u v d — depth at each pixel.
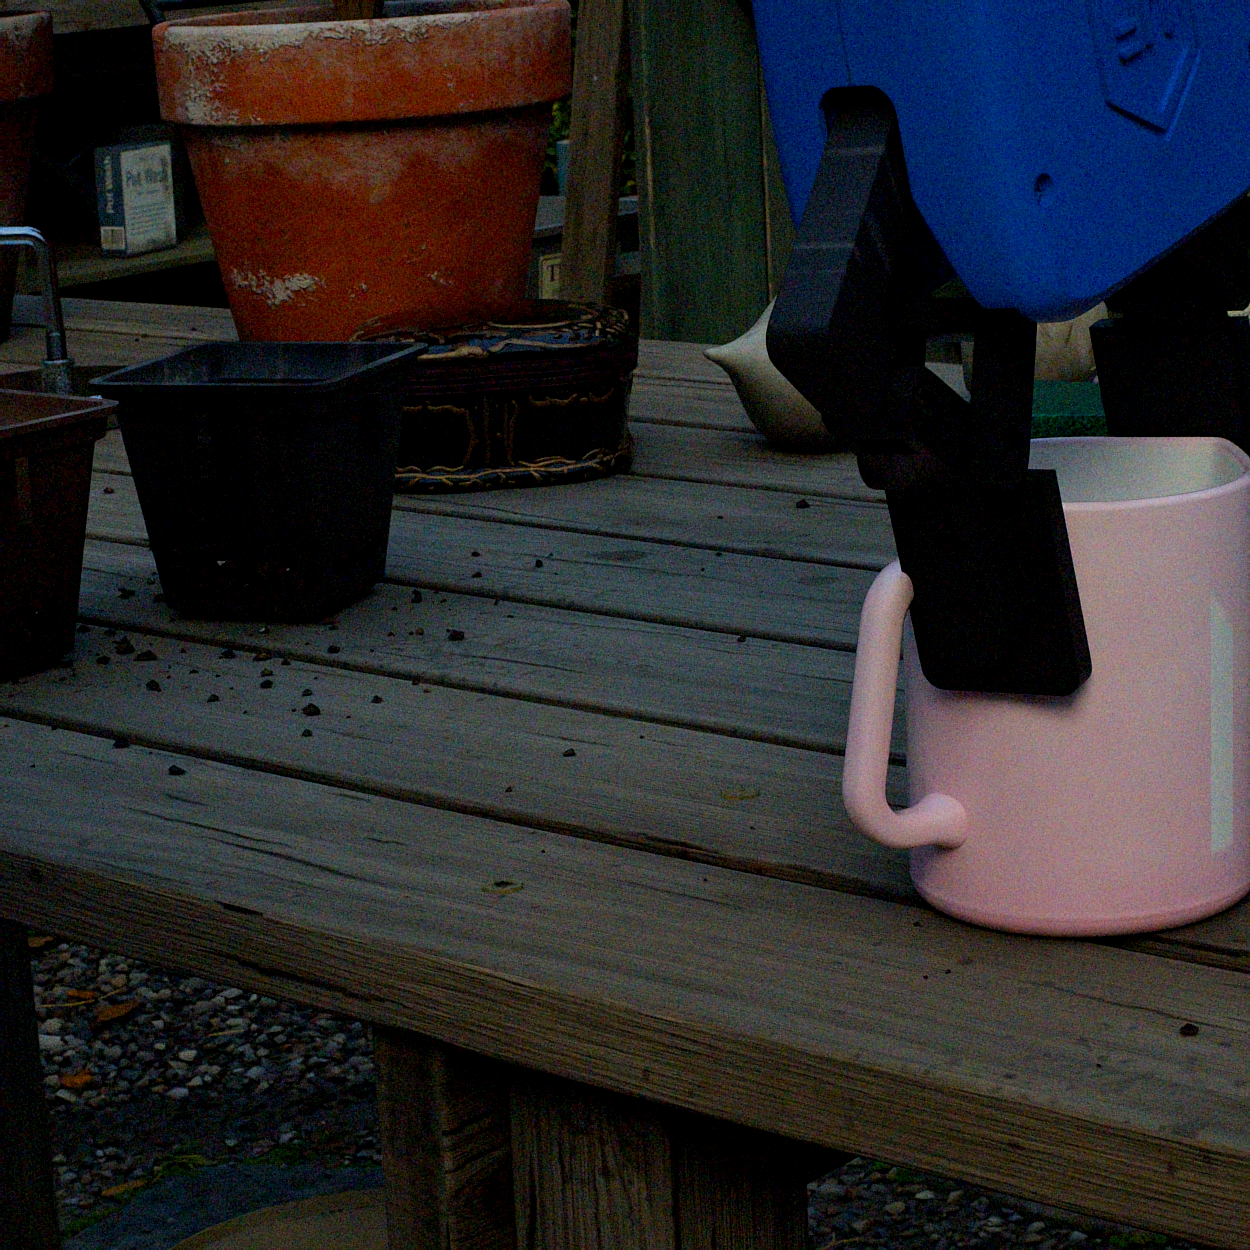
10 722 0.776
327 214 1.156
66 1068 2.819
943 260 0.556
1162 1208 0.502
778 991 0.569
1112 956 0.577
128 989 3.014
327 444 0.843
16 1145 1.662
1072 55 0.531
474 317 1.043
